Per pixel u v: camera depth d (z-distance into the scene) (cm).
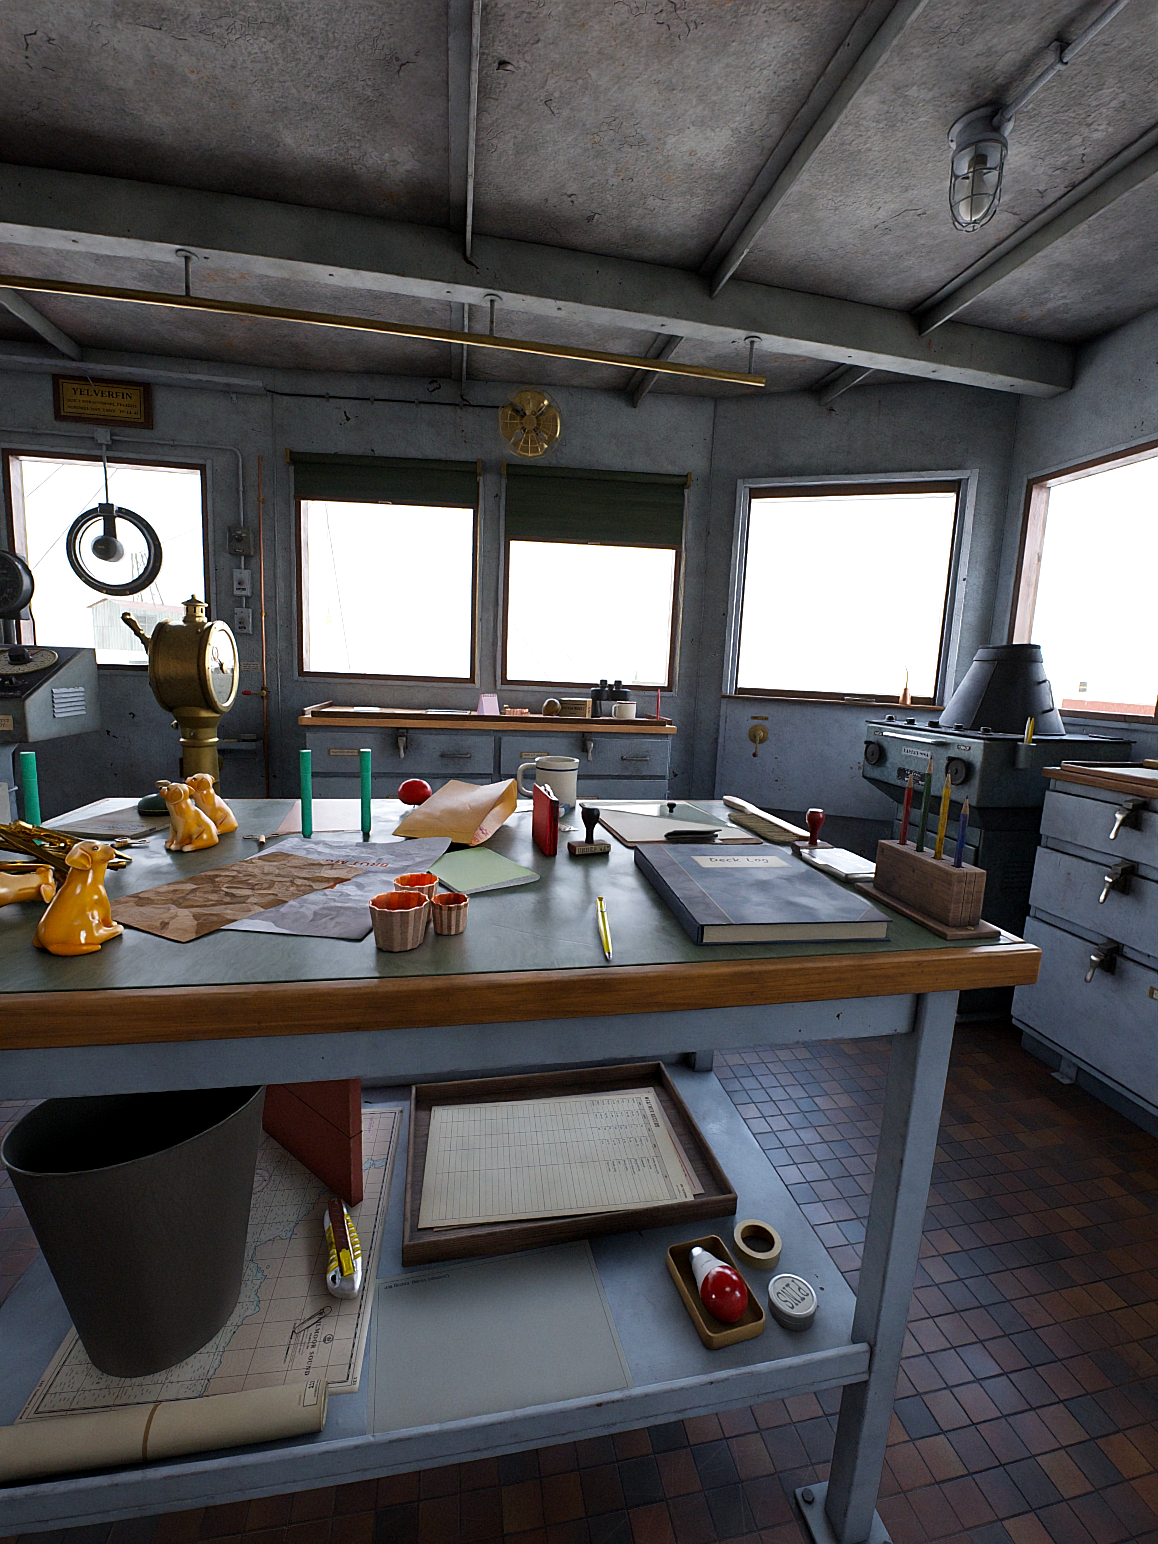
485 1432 66.8
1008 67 125.6
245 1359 74.7
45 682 179.4
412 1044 59.3
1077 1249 128.4
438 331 191.2
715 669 308.4
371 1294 83.8
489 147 153.9
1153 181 151.7
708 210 172.4
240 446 282.1
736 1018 65.8
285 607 295.5
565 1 117.7
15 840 68.3
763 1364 73.8
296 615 295.7
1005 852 212.8
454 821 94.6
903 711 277.2
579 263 192.7
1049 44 120.1
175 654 218.2
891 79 130.2
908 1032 70.6
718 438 294.5
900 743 233.2
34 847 68.6
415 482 287.9
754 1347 79.1
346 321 186.0
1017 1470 90.3
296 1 119.0
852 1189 142.9
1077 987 177.7
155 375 263.0
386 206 175.9
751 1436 94.2
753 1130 160.9
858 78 125.4
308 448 285.7
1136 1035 161.4
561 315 201.8
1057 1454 92.4
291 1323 79.3
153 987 50.2
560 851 92.9
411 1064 59.6
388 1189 101.2
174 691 221.6
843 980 60.8
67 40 127.2
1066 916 181.5
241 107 143.8
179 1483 60.7
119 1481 59.6
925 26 118.5
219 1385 71.7
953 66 126.3
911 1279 75.3
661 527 297.2
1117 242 174.2
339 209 177.6
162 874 75.5
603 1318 82.1
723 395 289.4
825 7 116.3
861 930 65.4
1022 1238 130.9
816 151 141.9
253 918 63.9
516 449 275.7
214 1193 73.4
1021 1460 91.6
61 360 255.5
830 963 60.3
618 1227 94.6
